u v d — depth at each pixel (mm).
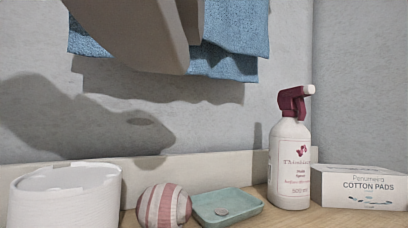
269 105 525
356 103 517
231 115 454
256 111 498
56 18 284
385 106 463
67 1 118
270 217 293
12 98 258
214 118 428
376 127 476
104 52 247
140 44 127
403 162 430
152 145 354
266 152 461
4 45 255
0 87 252
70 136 289
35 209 154
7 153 254
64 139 285
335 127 561
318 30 629
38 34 273
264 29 351
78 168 235
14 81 259
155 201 233
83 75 299
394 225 291
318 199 349
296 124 336
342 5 568
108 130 316
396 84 449
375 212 332
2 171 225
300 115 325
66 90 288
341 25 566
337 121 557
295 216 301
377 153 471
